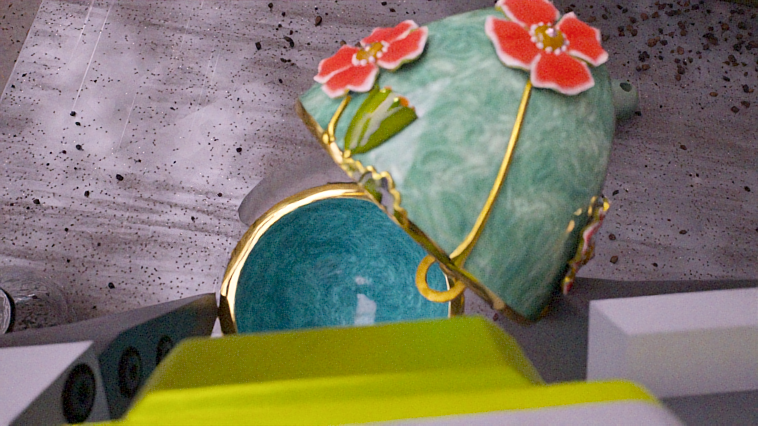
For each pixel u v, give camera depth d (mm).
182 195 361
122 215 352
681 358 69
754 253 388
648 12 460
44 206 349
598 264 373
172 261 345
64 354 72
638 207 393
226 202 362
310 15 424
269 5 420
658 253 381
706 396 70
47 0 405
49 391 64
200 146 375
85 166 362
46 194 352
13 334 89
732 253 387
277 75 402
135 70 391
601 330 75
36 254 338
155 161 368
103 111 377
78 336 83
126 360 84
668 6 465
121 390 82
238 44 408
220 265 347
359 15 429
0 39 1353
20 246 338
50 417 64
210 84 393
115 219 351
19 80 379
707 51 452
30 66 384
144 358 91
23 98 375
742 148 420
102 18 404
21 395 62
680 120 424
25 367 69
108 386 78
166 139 374
